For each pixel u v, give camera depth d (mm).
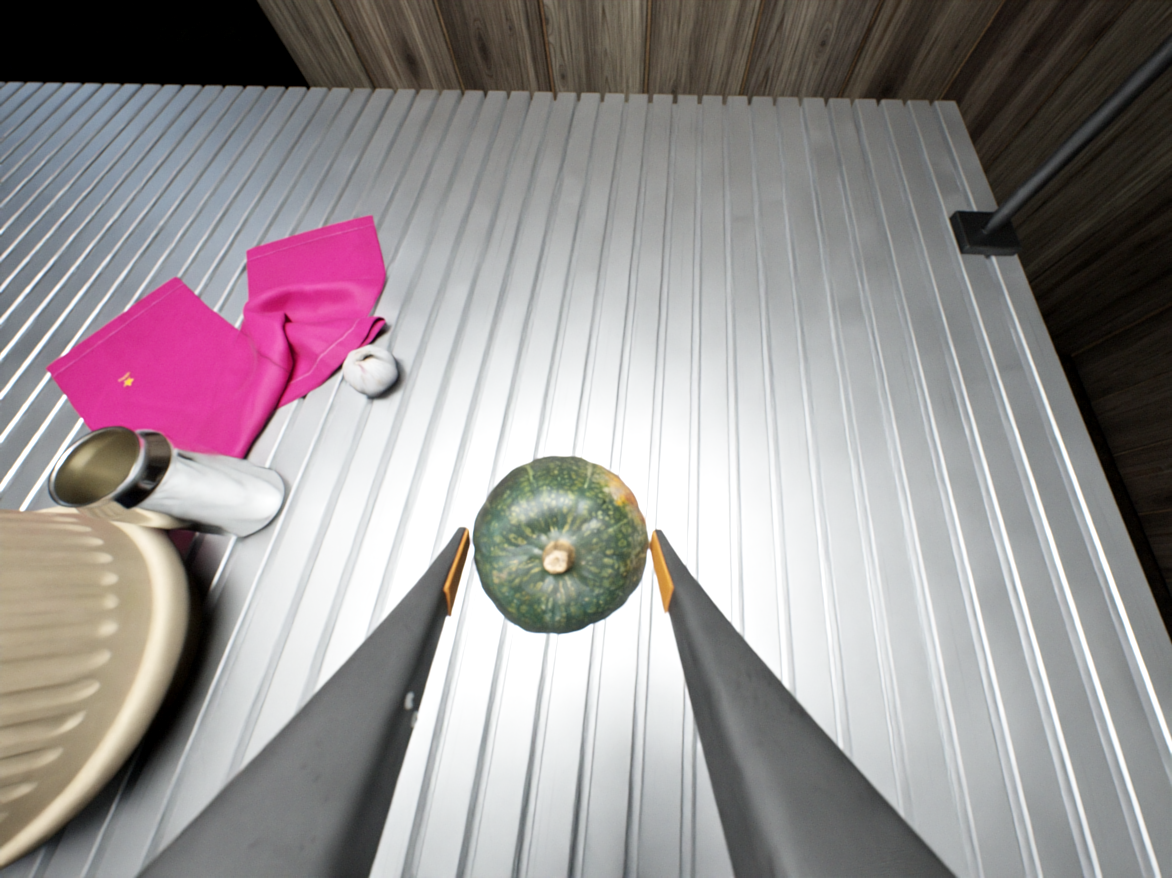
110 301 472
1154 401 1160
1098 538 332
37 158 587
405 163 556
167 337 445
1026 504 344
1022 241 1000
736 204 500
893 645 306
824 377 400
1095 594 315
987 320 420
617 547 144
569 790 279
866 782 87
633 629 317
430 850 268
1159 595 1110
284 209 524
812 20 660
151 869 65
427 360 424
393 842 271
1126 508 1204
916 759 279
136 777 296
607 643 313
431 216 510
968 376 395
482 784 291
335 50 760
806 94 756
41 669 224
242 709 304
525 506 143
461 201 519
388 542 350
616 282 457
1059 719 285
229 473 313
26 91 661
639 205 522
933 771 276
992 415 378
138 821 280
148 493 261
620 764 283
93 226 524
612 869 262
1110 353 1278
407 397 416
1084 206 903
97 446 276
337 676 96
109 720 250
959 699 291
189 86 649
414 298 458
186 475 280
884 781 275
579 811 283
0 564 226
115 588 265
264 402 393
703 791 276
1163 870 252
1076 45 658
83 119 623
